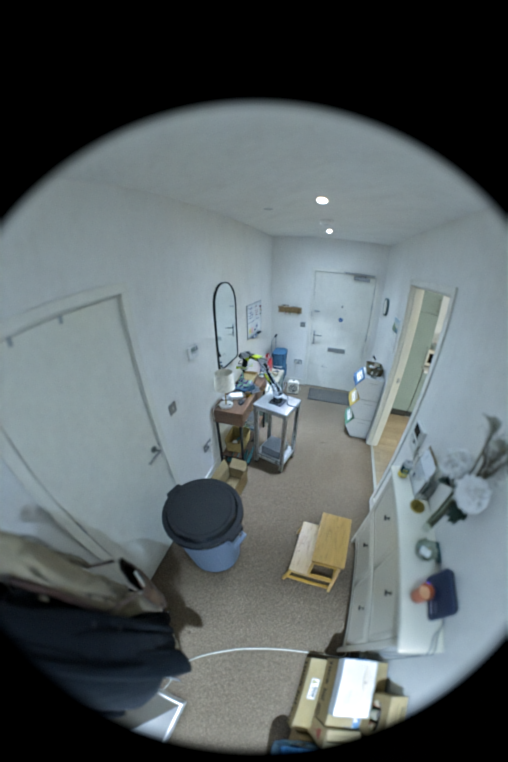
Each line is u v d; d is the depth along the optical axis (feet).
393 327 7.781
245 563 5.975
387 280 8.970
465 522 2.425
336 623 4.514
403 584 2.575
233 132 1.371
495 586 1.447
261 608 4.958
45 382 2.375
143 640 1.986
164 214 3.398
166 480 5.731
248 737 2.356
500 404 2.123
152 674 1.599
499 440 1.822
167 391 5.156
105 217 2.339
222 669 3.705
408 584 2.560
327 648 4.031
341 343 12.094
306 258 9.967
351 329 11.447
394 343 7.526
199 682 3.407
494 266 1.978
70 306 2.392
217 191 3.320
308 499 7.705
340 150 1.616
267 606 4.998
